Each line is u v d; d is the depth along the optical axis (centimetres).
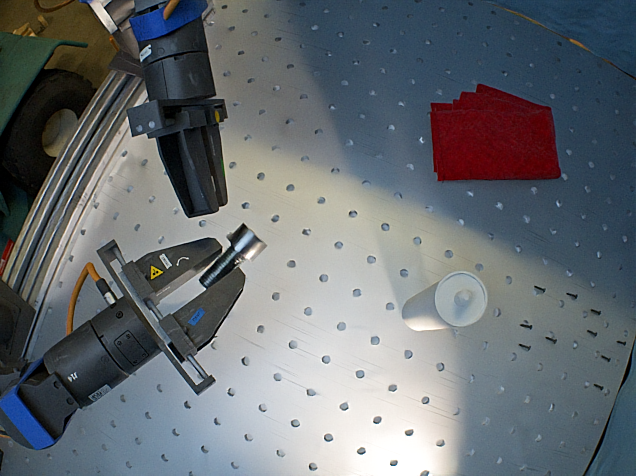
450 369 53.0
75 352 26.5
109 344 27.6
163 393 54.7
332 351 54.9
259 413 53.3
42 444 22.5
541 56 65.1
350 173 61.3
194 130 29.8
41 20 187.3
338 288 57.1
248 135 64.4
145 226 61.5
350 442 51.4
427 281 56.4
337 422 52.3
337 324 56.6
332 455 51.1
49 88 121.4
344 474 50.2
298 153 62.7
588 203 57.4
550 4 61.2
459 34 68.0
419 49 66.5
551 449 48.1
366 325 55.5
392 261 57.5
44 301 57.8
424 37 67.2
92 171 60.4
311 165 62.0
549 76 63.9
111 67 65.2
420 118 62.9
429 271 56.8
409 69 65.5
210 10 70.5
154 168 64.0
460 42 66.6
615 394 49.0
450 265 56.8
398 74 65.3
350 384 53.6
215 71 68.1
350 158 61.9
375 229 58.9
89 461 52.0
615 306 52.7
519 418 50.1
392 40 67.3
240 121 64.9
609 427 47.1
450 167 58.7
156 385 55.0
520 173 56.9
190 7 27.8
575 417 49.2
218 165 34.9
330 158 62.1
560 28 65.0
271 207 60.8
